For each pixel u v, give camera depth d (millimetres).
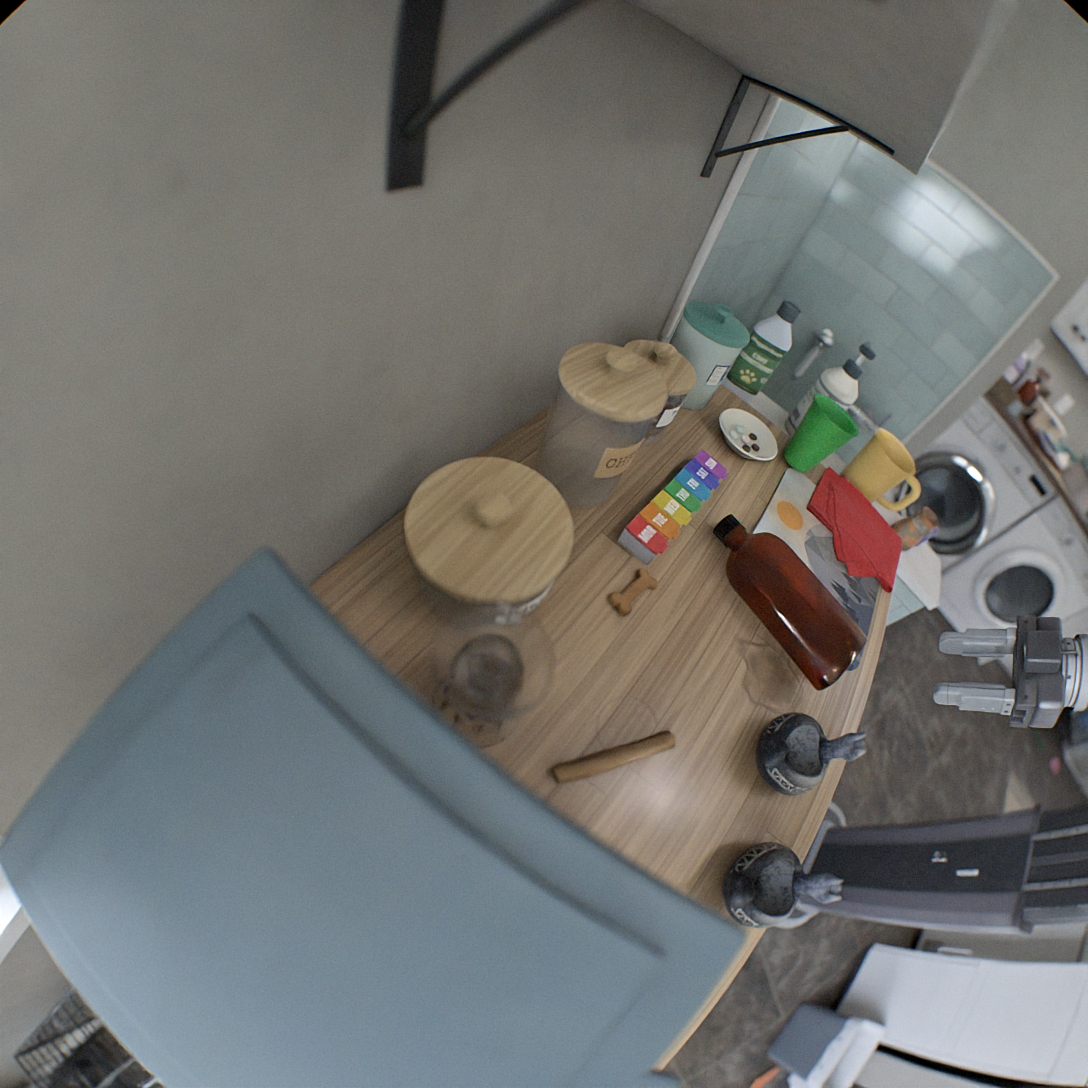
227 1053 70
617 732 362
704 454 514
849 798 1259
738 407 629
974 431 1230
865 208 810
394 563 394
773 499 539
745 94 270
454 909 128
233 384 180
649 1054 107
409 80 115
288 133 104
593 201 291
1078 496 959
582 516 462
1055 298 537
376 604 372
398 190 167
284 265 156
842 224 895
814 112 263
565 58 150
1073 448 1211
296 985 98
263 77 75
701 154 331
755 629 441
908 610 656
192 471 191
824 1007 841
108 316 100
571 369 350
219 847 116
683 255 507
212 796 125
